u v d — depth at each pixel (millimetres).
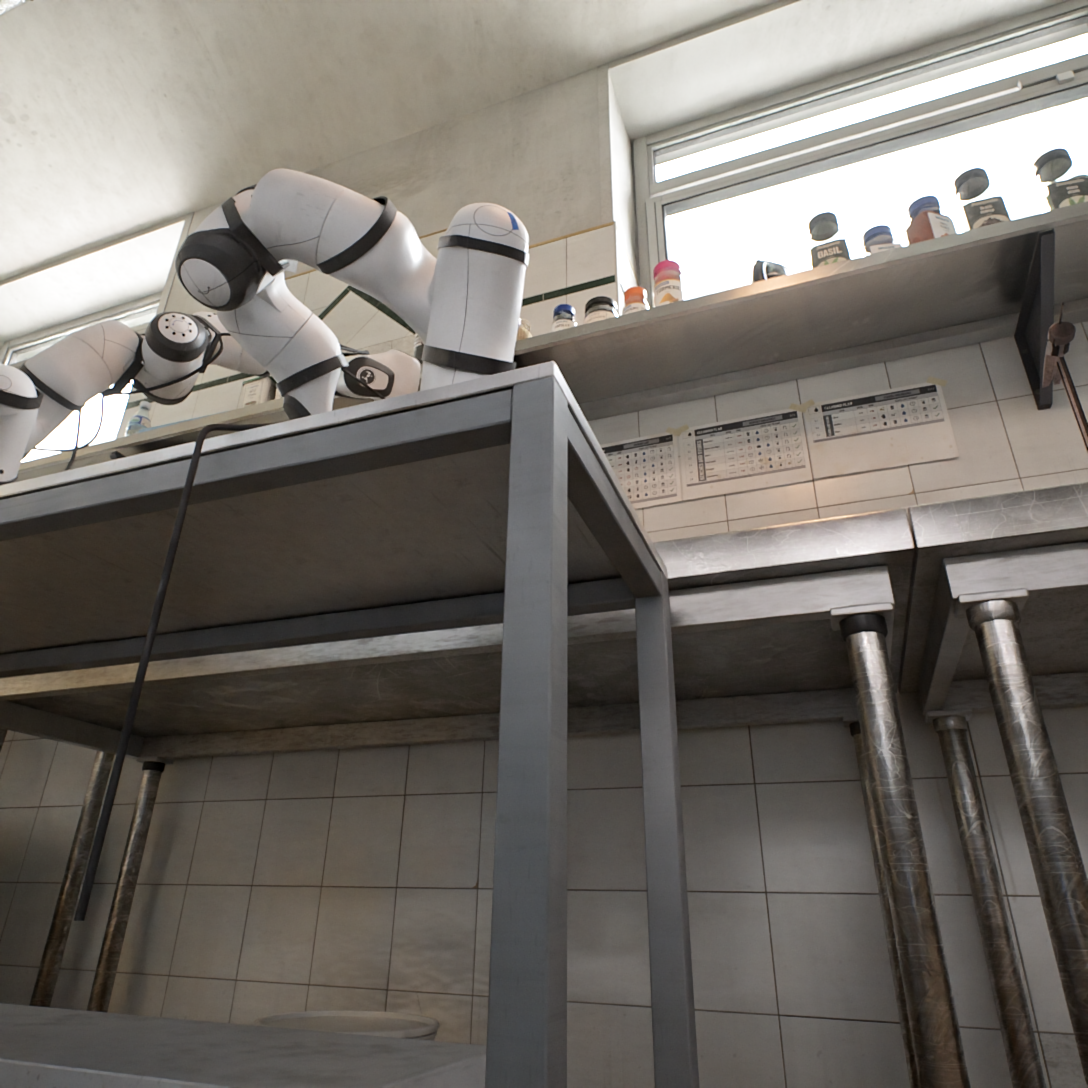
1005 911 1260
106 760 2108
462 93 2873
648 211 2753
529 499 578
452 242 910
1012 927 1316
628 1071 1431
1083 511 885
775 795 1538
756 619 1014
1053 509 898
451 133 2929
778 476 1824
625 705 1635
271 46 2735
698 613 1044
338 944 1737
